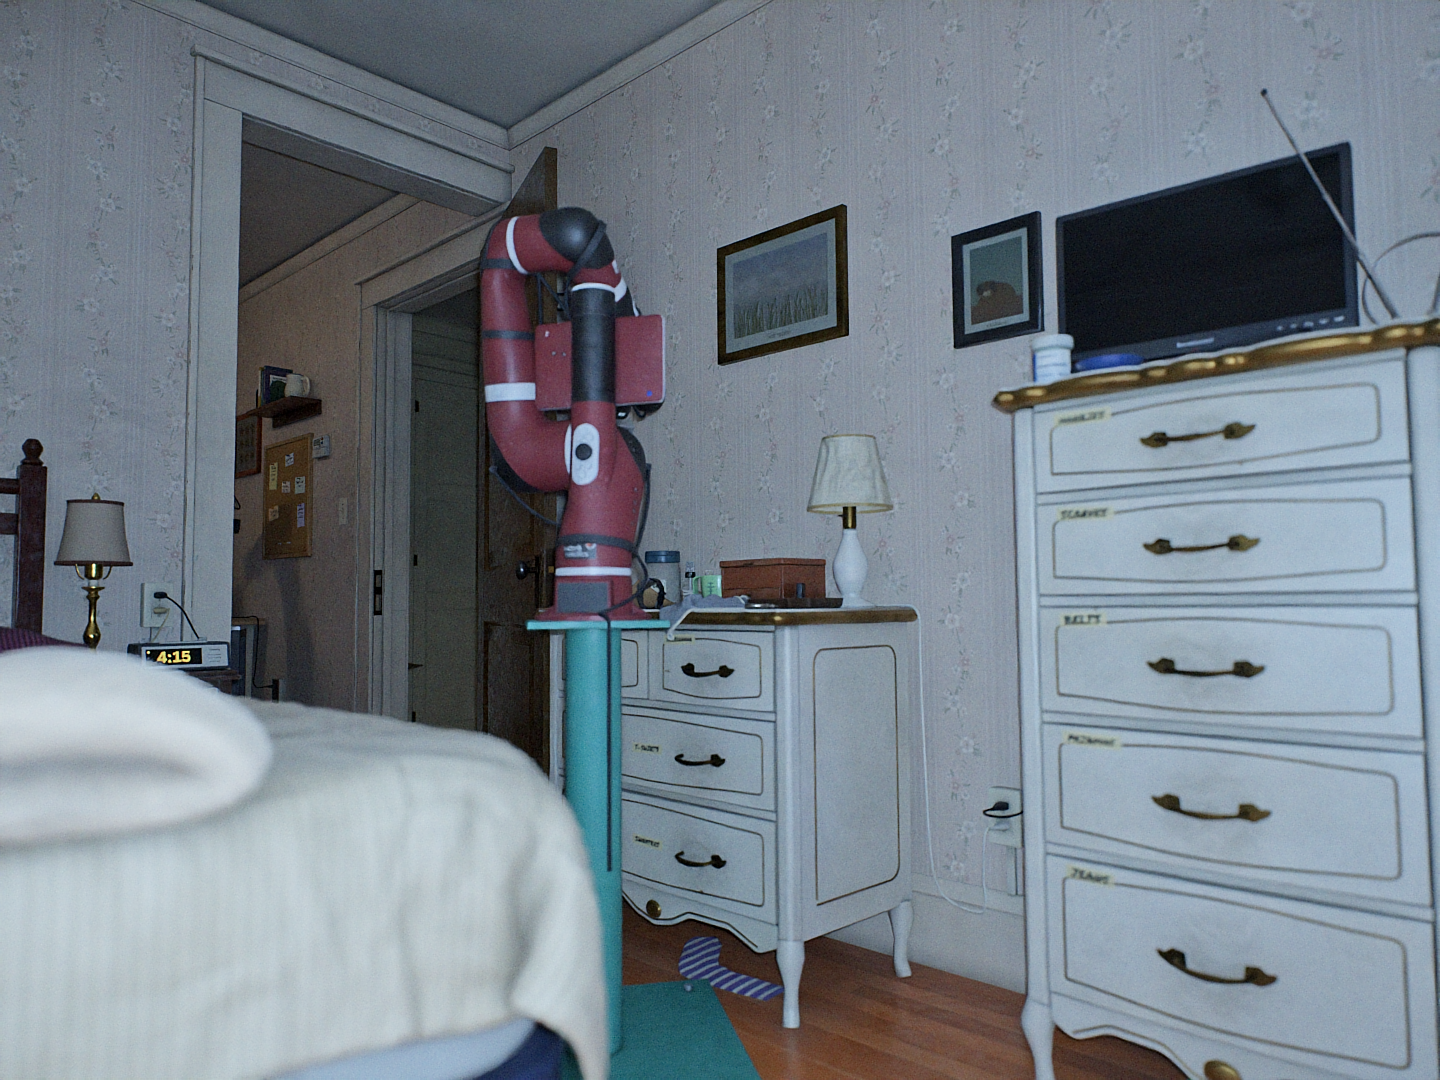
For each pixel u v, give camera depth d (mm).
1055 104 1989
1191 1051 1368
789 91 2489
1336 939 1244
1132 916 1418
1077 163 1952
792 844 1813
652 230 2835
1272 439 1313
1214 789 1346
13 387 2297
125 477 2460
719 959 2148
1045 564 1538
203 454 2580
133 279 2494
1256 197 1519
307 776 689
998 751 2024
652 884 2071
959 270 2109
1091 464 1487
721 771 1937
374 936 674
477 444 5785
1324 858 1256
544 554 2533
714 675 1954
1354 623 1245
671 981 2024
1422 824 1192
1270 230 1505
